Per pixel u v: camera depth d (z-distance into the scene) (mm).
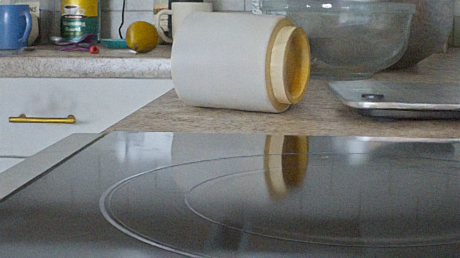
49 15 2022
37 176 419
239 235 304
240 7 2067
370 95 633
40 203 348
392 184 393
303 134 567
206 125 606
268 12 1578
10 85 1505
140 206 346
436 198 364
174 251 282
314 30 1182
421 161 454
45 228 308
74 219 323
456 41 2029
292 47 687
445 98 640
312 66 1190
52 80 1496
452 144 513
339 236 302
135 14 2093
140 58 1469
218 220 325
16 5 1700
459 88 728
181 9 1631
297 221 324
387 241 295
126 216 329
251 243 293
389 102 612
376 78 1041
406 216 332
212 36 663
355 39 1152
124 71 1474
